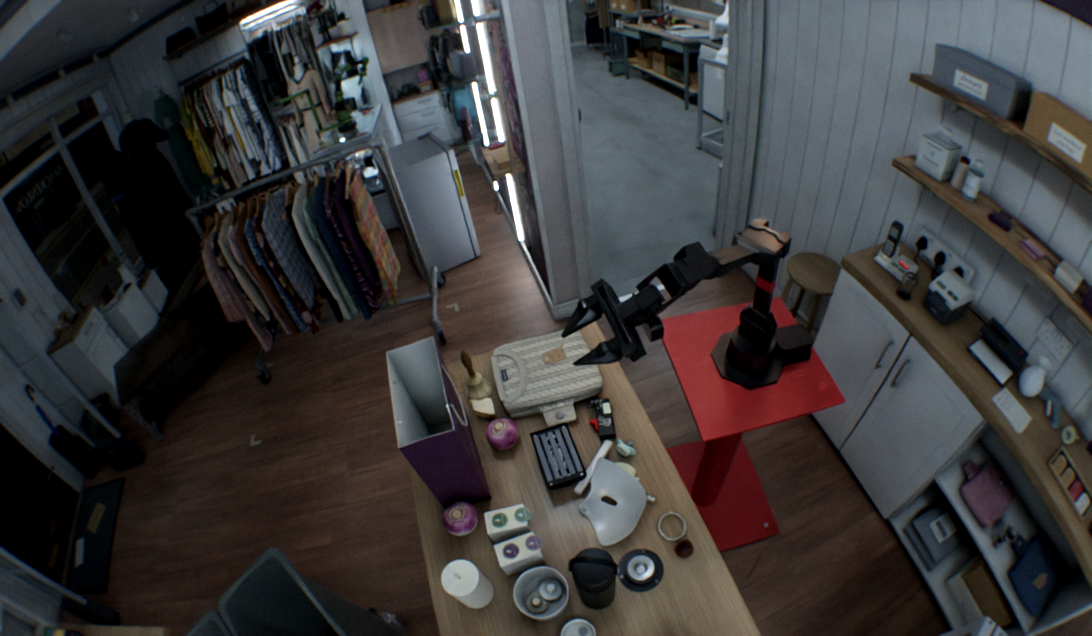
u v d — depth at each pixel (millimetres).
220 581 1722
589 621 796
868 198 1632
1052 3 450
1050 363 895
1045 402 879
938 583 1227
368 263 2371
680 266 707
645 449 1061
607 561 656
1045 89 642
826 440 1921
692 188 3654
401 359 1002
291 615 1101
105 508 2015
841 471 1793
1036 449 795
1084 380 748
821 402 1066
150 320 3099
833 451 1873
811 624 1362
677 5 5313
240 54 3685
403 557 1814
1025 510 995
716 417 1093
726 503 1798
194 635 814
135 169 2925
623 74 6455
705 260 742
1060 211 746
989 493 1059
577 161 2093
